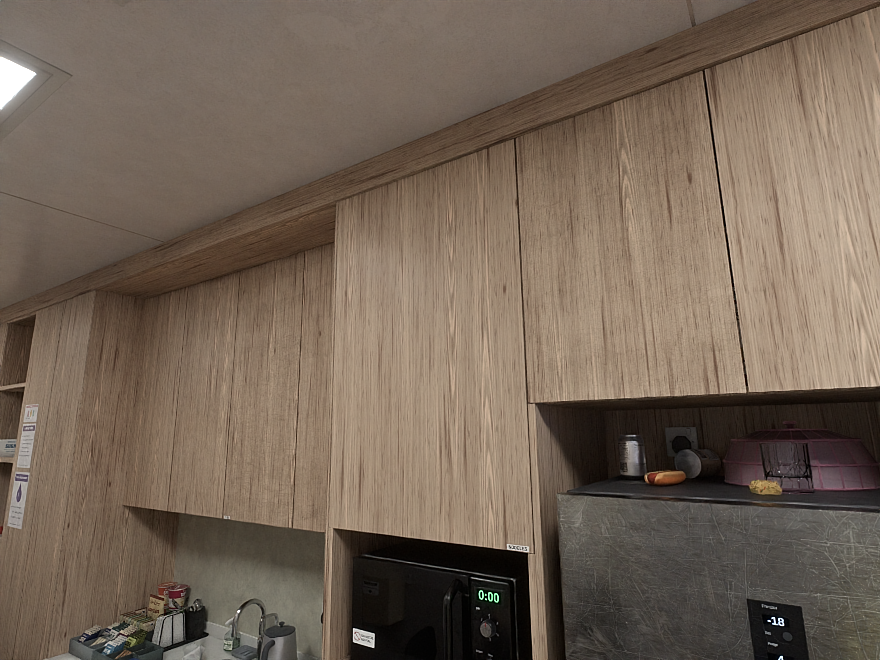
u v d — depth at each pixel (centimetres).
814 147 96.8
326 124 146.4
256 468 211.2
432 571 130.8
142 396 273.5
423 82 129.4
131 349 280.4
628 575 94.3
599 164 120.9
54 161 164.2
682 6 107.2
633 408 151.3
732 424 145.6
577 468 139.3
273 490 203.1
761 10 105.1
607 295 114.6
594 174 121.1
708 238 104.7
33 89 129.1
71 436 256.9
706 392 100.3
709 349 101.2
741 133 104.5
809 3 100.3
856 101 94.3
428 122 146.0
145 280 255.4
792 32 101.1
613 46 118.1
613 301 113.6
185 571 279.0
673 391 103.6
